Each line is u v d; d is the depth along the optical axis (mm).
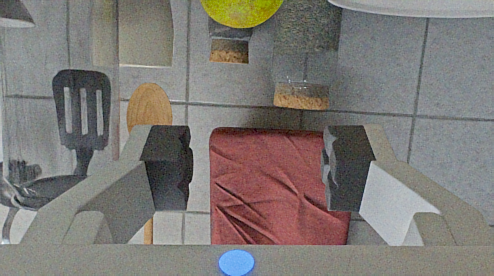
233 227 466
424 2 414
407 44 499
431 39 499
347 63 502
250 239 479
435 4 415
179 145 97
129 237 96
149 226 472
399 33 496
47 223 76
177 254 61
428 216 76
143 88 444
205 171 525
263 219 481
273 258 60
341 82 507
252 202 470
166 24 362
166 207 103
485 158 530
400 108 515
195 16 487
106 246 63
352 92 509
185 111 509
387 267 58
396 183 86
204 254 61
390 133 521
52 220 76
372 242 550
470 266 58
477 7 401
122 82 501
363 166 93
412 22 494
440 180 535
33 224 76
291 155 452
